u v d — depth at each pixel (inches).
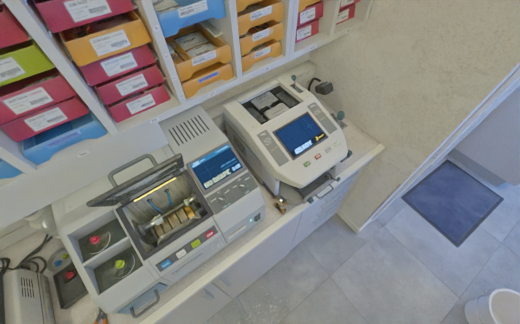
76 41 18.31
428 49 32.77
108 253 27.04
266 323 60.15
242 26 25.58
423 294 62.93
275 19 27.54
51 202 25.31
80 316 31.90
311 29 34.21
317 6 31.93
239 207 31.44
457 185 81.21
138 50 22.13
